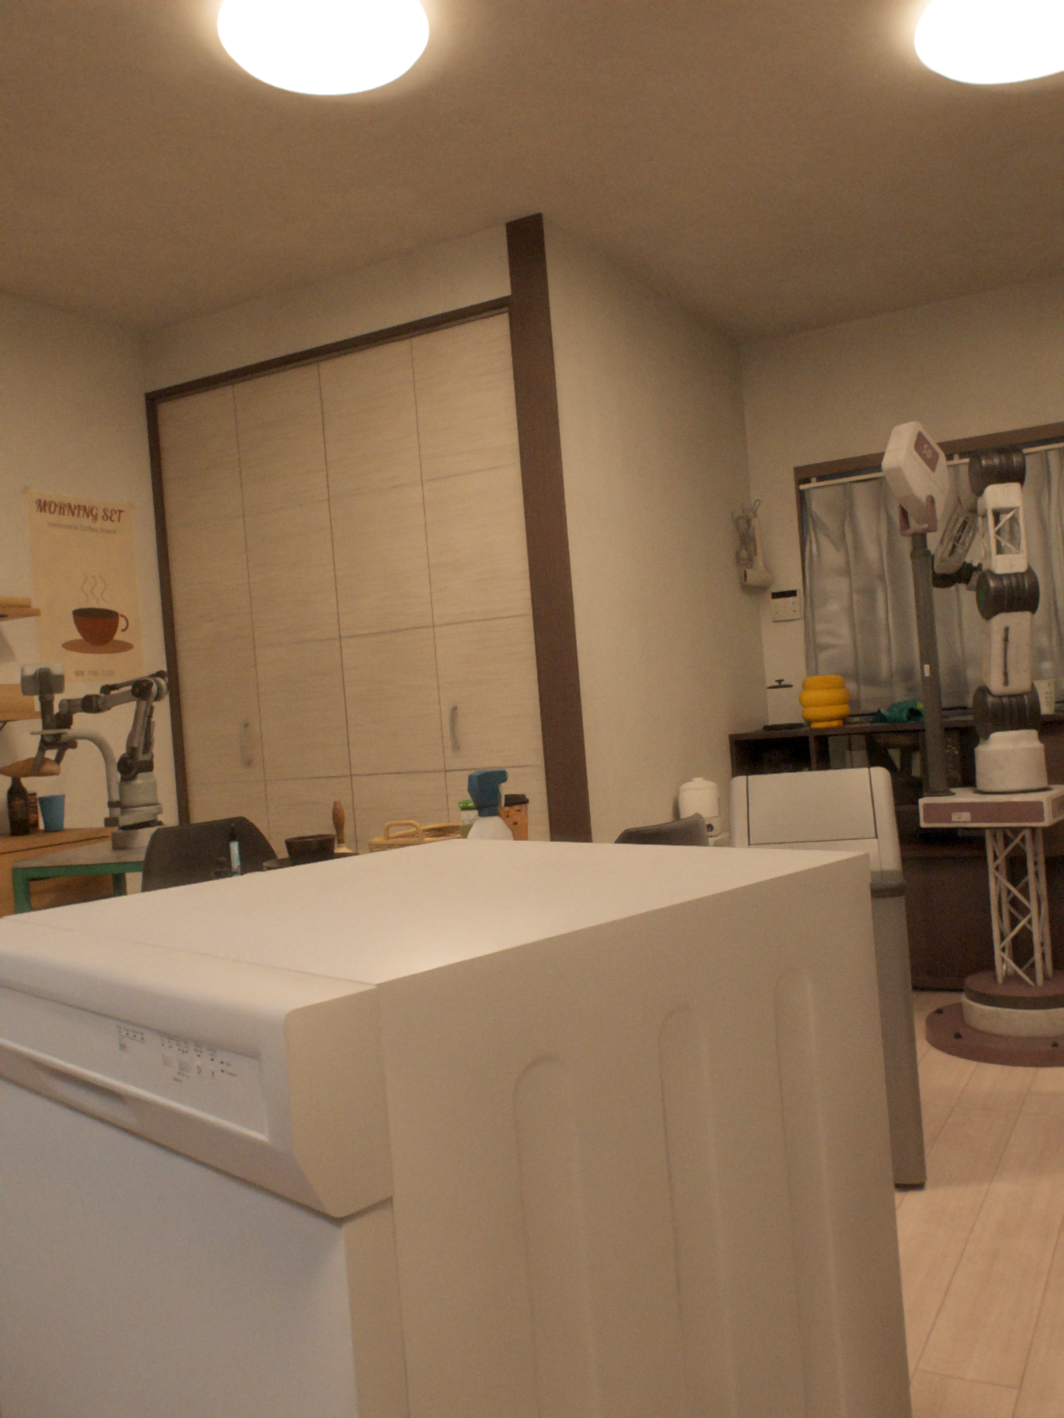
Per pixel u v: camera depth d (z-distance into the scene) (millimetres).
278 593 3876
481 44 2485
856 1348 1080
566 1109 851
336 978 770
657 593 3898
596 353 3617
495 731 3513
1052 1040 3231
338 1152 710
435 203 3237
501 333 3452
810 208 3473
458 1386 768
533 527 3393
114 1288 949
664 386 4074
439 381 3557
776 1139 1015
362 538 3711
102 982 858
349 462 3723
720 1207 959
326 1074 708
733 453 4645
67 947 971
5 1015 1005
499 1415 790
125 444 4001
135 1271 920
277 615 3882
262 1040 707
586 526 3477
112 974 852
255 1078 722
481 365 3487
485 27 2425
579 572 3417
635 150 3019
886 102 2873
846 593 4662
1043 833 3875
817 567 4672
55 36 2339
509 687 3485
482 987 800
